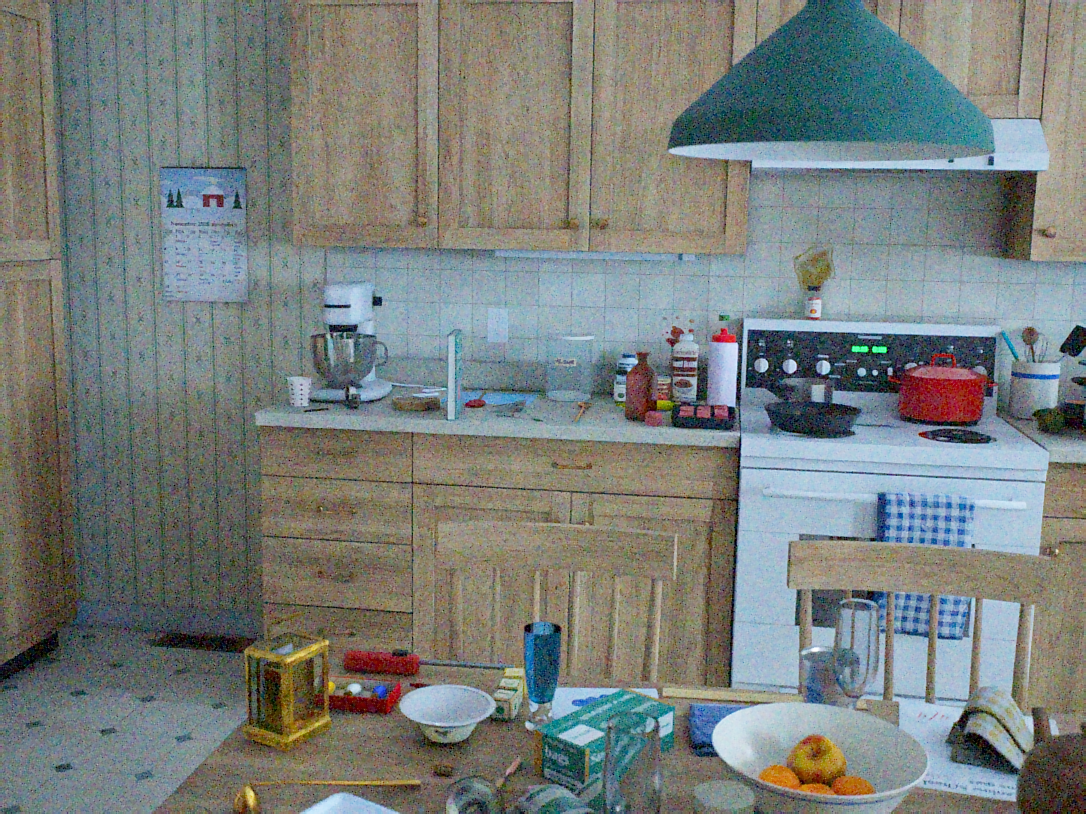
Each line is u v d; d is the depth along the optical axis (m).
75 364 4.028
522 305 3.748
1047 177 3.149
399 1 3.353
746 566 3.071
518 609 3.281
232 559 4.044
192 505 4.037
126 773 3.061
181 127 3.843
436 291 3.785
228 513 4.021
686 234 3.322
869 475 2.986
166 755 3.167
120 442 4.045
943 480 2.958
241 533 4.024
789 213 3.575
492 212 3.409
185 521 4.051
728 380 3.369
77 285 3.984
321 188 3.479
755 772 1.432
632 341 3.709
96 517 4.102
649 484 3.161
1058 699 3.081
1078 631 3.047
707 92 1.212
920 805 1.432
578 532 2.055
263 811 1.390
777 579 3.063
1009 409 3.439
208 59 3.794
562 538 2.062
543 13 3.302
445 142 3.392
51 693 3.563
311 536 3.339
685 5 3.238
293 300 3.870
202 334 3.938
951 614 2.926
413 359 3.821
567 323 3.733
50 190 3.666
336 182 3.469
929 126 1.089
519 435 3.162
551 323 3.741
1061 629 3.053
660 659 3.238
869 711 1.709
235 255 3.871
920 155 1.345
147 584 4.110
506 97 3.353
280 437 3.309
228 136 3.822
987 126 1.150
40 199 3.629
